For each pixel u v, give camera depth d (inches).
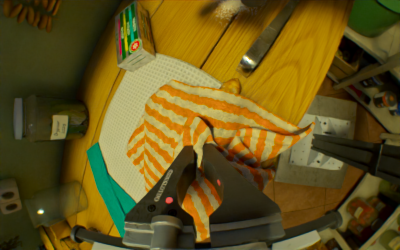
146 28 8.12
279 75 6.06
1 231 8.30
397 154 3.81
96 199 11.96
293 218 32.03
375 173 5.11
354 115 13.77
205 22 7.35
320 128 14.37
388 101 15.75
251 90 6.63
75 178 13.62
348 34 12.85
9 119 7.41
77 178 13.38
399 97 16.11
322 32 4.91
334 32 4.62
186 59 7.87
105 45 10.84
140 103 9.12
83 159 12.44
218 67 7.20
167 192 3.41
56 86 10.44
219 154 4.58
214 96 5.36
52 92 10.36
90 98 11.59
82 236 2.44
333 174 15.20
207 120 5.45
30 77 7.77
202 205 5.57
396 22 6.17
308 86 5.52
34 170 11.75
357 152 7.38
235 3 6.56
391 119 17.68
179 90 6.68
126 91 9.58
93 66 11.50
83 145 12.29
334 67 22.52
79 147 12.68
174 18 8.12
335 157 10.41
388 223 10.16
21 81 7.20
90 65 11.74
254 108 6.02
